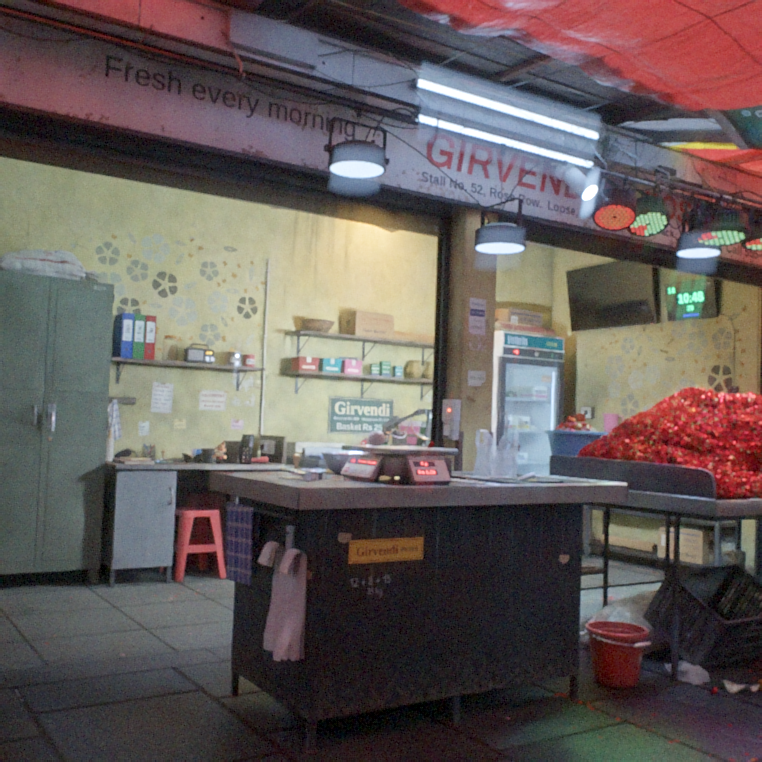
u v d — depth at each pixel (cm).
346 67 375.2
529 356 708.1
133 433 596.5
